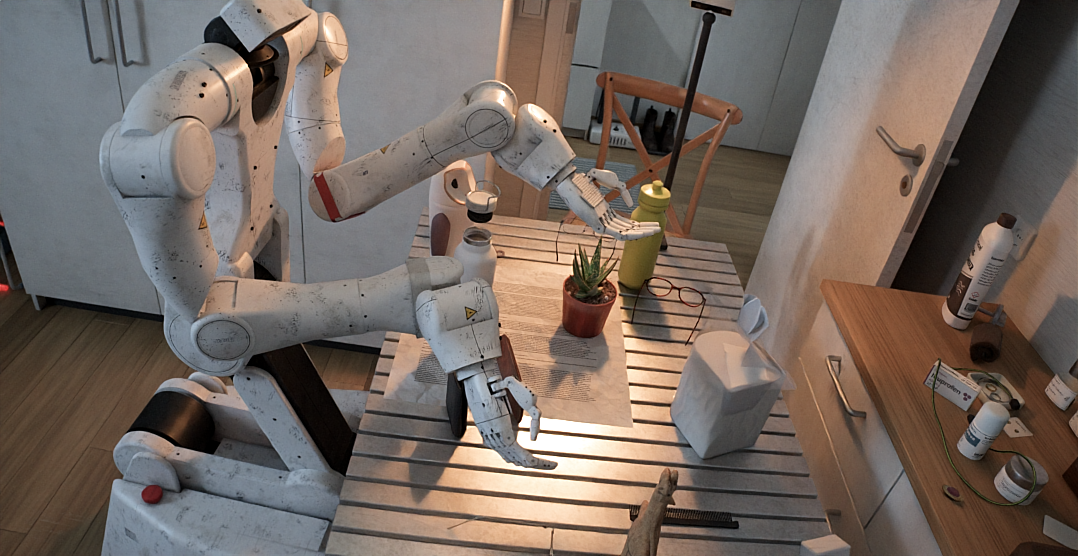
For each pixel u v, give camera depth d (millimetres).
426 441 1117
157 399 1416
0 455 1755
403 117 1779
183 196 774
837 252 1899
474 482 1051
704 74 3946
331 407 1364
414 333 1009
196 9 1644
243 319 920
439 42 1667
